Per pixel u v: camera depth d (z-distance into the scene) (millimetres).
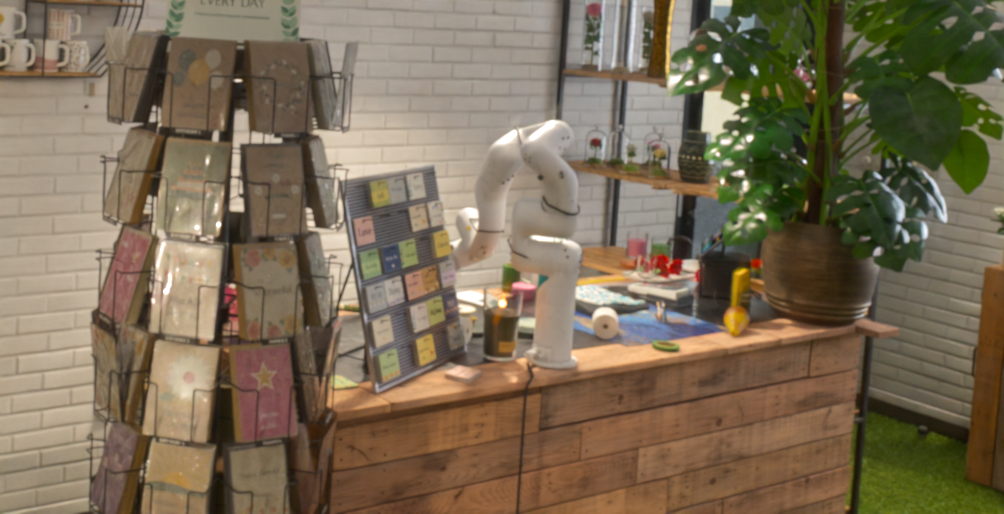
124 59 2464
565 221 3060
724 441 3462
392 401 2779
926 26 3454
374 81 4566
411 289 3004
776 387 3566
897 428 5583
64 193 3951
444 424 2898
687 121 5508
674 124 5466
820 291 3632
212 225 2303
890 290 5719
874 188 3552
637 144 5344
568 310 3112
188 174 2337
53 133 3911
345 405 2736
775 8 3634
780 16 3971
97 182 4006
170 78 2335
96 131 3987
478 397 2956
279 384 2394
